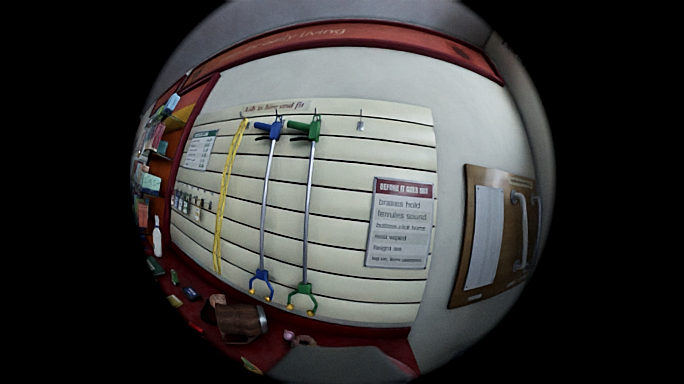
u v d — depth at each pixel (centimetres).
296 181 53.3
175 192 59.9
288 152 56.2
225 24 71.0
